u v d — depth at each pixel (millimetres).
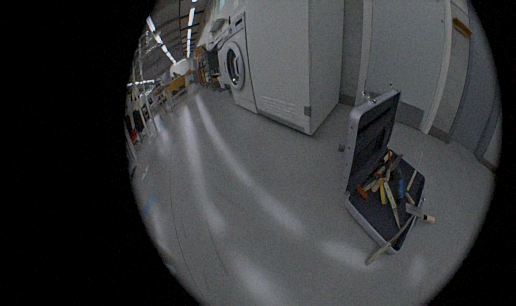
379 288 133
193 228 214
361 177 459
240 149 679
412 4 408
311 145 730
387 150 594
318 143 744
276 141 754
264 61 661
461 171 342
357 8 698
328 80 791
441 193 328
